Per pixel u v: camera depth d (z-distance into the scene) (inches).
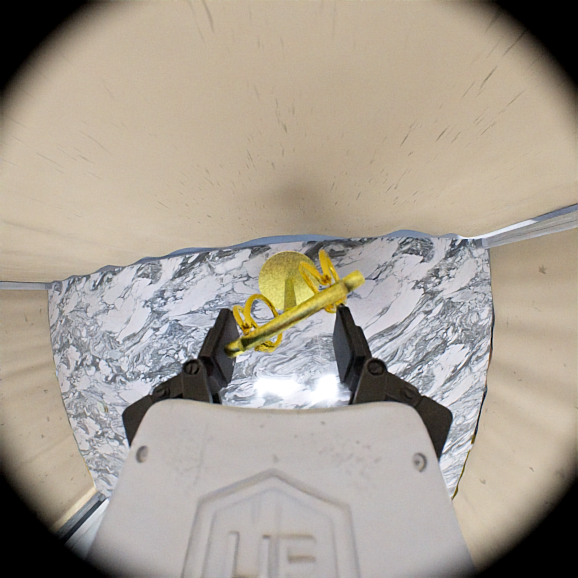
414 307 15.65
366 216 11.06
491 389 13.59
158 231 10.86
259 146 5.15
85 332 17.89
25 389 12.78
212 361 3.27
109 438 17.01
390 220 11.92
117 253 13.86
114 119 2.47
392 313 15.77
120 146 3.28
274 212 11.22
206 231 12.06
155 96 2.43
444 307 15.41
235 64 2.17
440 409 2.24
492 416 12.23
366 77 2.43
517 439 8.60
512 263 11.89
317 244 16.43
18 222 3.97
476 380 14.54
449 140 3.66
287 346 16.19
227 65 2.17
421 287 15.68
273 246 16.64
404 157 5.00
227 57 1.99
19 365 12.82
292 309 3.60
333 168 6.50
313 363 15.99
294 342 16.17
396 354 15.55
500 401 11.96
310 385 15.90
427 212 11.40
